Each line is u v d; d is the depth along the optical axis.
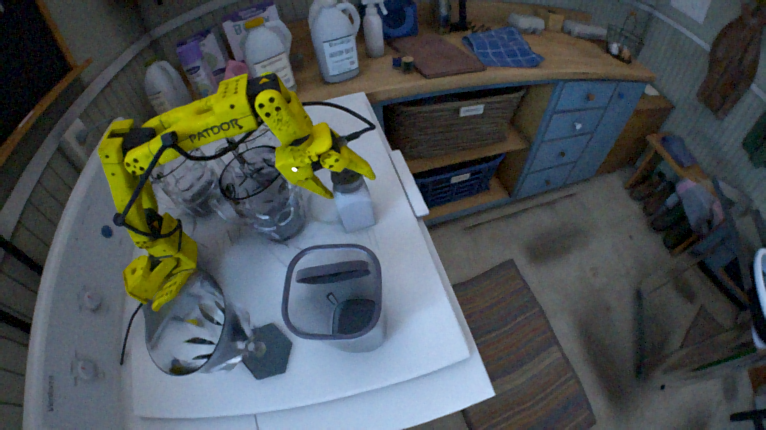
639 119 1.205
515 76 0.727
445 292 0.335
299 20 0.849
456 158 1.081
